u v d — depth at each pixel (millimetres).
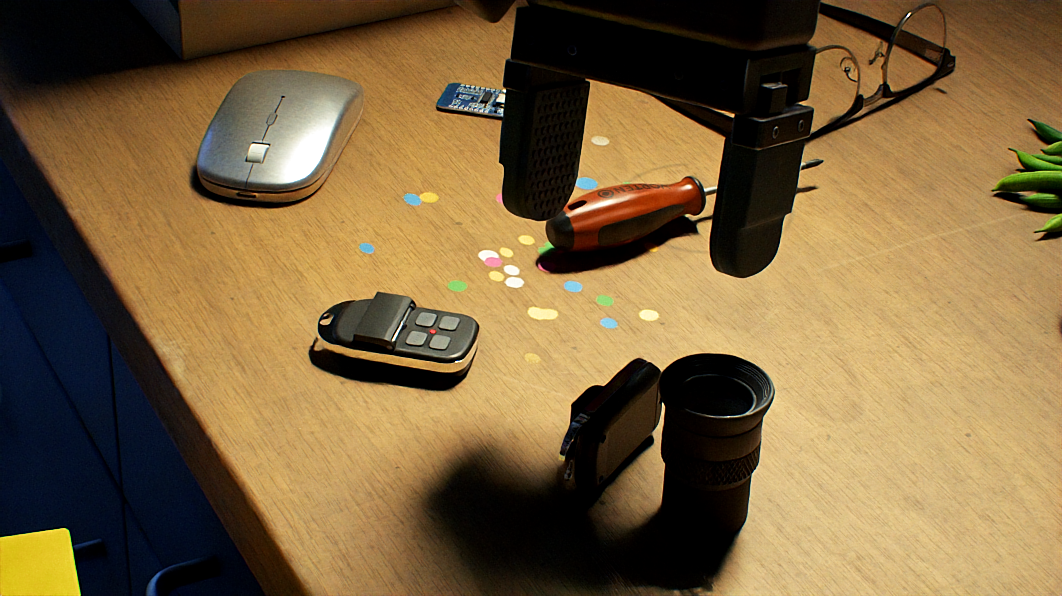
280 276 944
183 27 1097
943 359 909
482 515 814
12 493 1411
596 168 1031
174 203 992
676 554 799
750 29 745
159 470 1030
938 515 823
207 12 1099
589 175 1026
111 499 1141
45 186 1010
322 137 1011
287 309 923
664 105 1086
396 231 978
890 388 891
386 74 1103
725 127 1061
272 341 903
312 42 1129
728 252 772
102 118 1055
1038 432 869
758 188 767
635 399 826
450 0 1167
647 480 835
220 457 841
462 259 961
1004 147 1062
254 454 839
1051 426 873
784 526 814
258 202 995
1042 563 802
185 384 876
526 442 852
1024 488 839
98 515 1181
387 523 808
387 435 852
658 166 1035
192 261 952
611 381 827
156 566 1082
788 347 913
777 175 778
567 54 784
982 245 986
